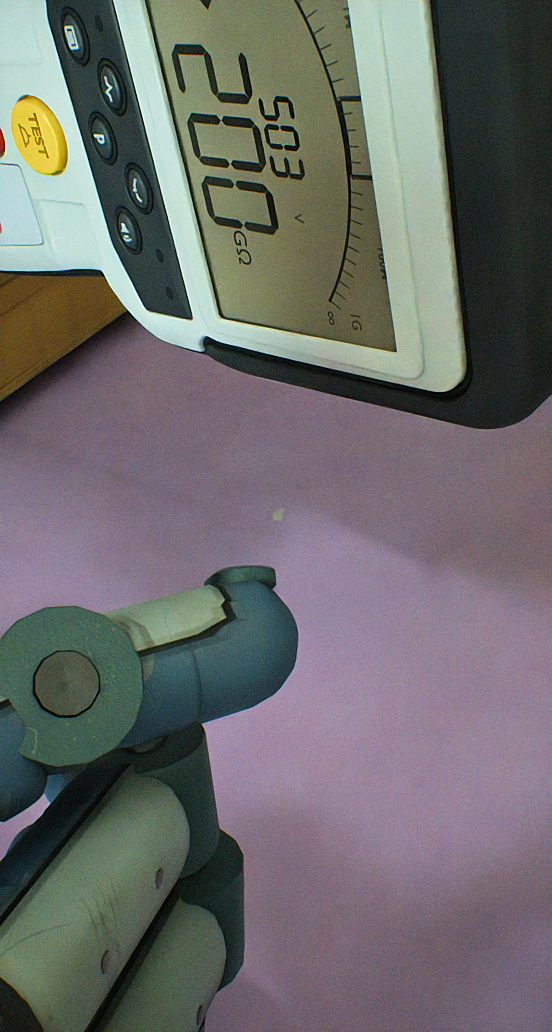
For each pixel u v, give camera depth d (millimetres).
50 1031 95
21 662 107
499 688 227
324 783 219
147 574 290
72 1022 98
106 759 125
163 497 318
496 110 150
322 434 323
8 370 368
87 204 228
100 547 306
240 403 351
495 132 152
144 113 200
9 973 95
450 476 290
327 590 266
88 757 106
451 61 150
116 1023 113
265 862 208
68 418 373
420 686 233
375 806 211
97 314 391
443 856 199
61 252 248
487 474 287
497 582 253
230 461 325
